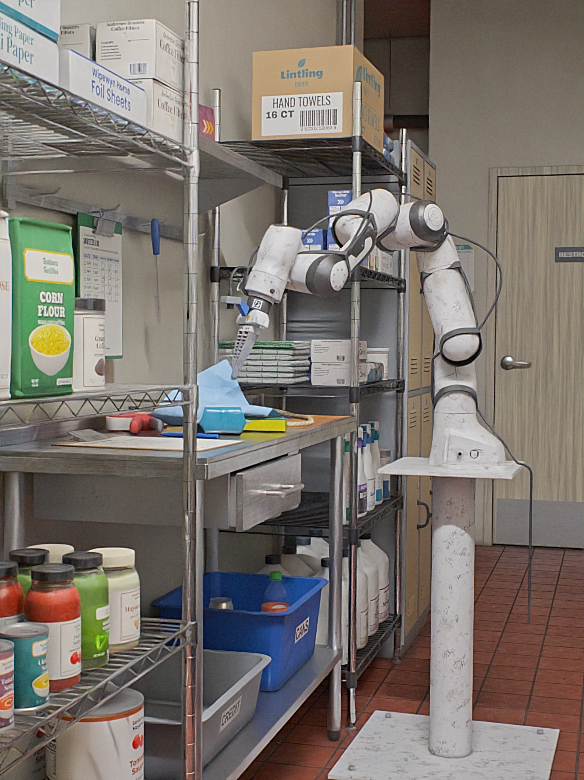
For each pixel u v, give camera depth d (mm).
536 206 6187
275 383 3383
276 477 2393
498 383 6277
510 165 6213
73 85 1576
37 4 1474
